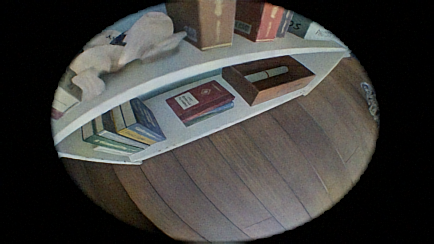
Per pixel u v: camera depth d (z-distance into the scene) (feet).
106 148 0.931
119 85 0.452
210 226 1.201
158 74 0.469
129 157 1.393
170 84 1.705
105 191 1.357
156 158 1.683
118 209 1.219
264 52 0.557
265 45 0.582
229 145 1.777
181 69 0.478
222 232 1.134
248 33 0.560
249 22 0.477
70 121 0.378
